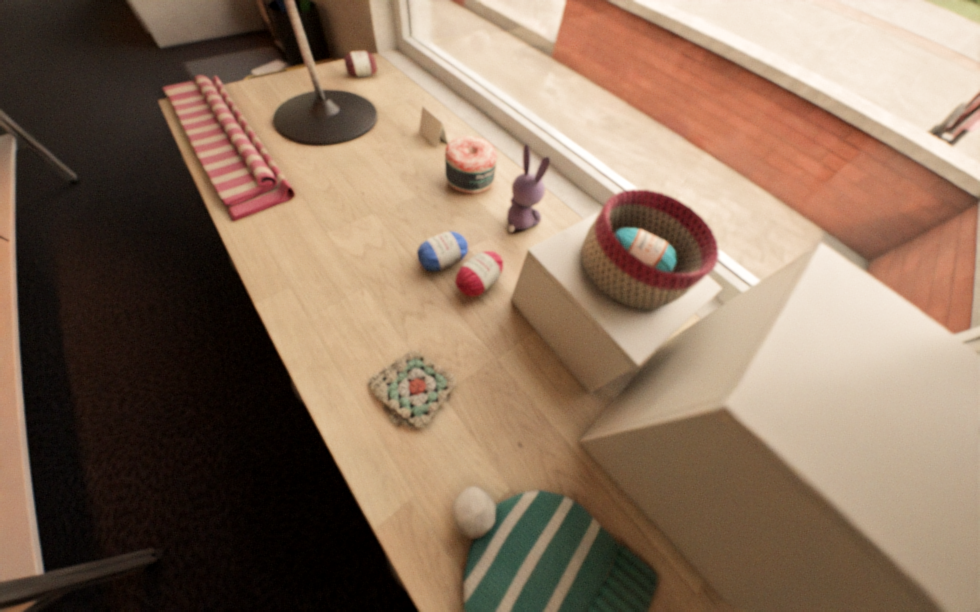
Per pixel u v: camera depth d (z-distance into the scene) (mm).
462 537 398
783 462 201
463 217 701
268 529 715
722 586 369
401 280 594
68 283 966
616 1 1795
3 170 897
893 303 293
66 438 749
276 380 895
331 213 662
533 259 460
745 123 1647
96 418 782
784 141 1556
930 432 222
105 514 683
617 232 422
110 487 712
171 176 1265
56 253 1016
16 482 520
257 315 992
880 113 1313
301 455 805
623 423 370
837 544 201
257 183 657
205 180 671
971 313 777
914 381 246
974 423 231
